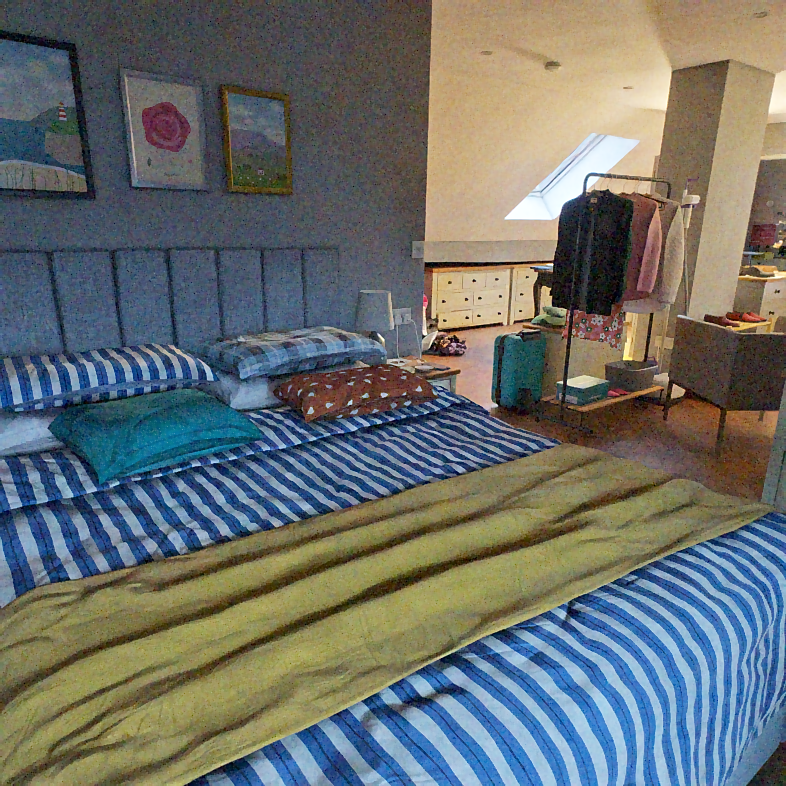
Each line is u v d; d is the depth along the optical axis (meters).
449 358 5.874
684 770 0.983
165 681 0.858
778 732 1.480
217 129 2.426
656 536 1.283
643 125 6.099
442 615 1.014
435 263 7.408
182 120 2.331
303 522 1.325
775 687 1.254
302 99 2.615
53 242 2.170
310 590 1.042
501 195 6.333
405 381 2.002
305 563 1.154
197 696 0.823
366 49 2.748
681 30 3.469
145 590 1.053
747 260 9.044
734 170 4.451
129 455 1.423
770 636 1.210
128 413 1.563
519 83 4.766
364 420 1.926
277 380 2.235
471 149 5.351
